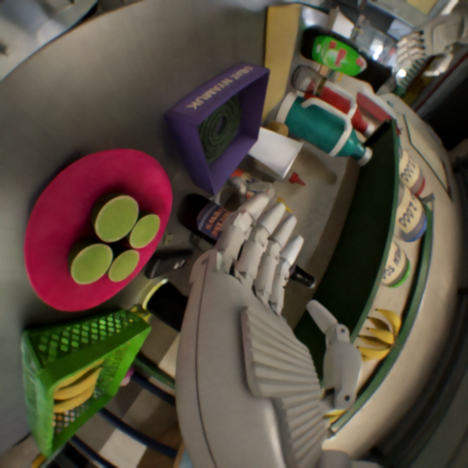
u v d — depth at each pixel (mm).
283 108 380
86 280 93
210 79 125
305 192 504
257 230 112
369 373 348
